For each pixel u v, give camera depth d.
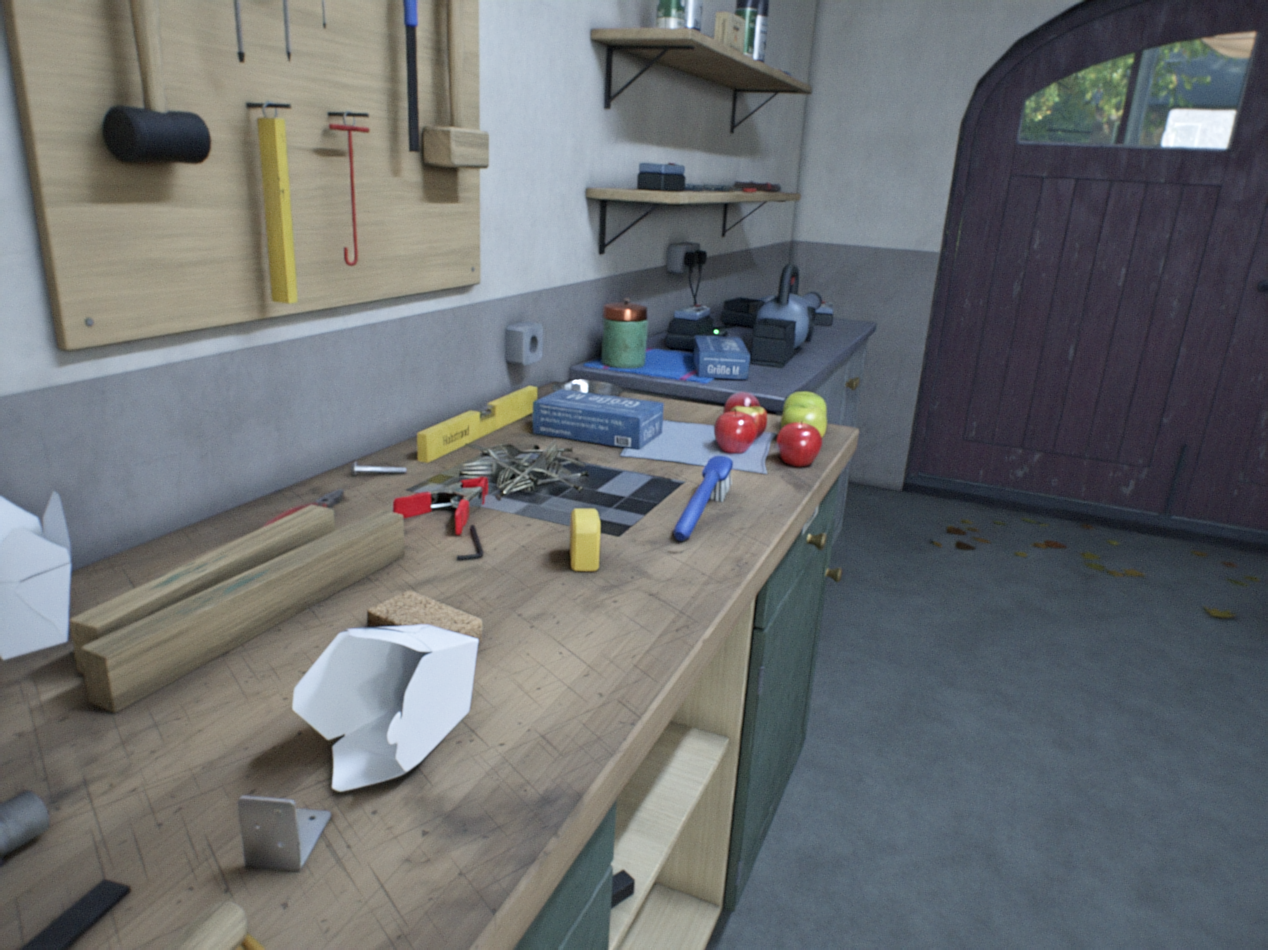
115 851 0.637
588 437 1.638
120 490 1.091
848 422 3.088
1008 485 4.258
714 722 1.484
